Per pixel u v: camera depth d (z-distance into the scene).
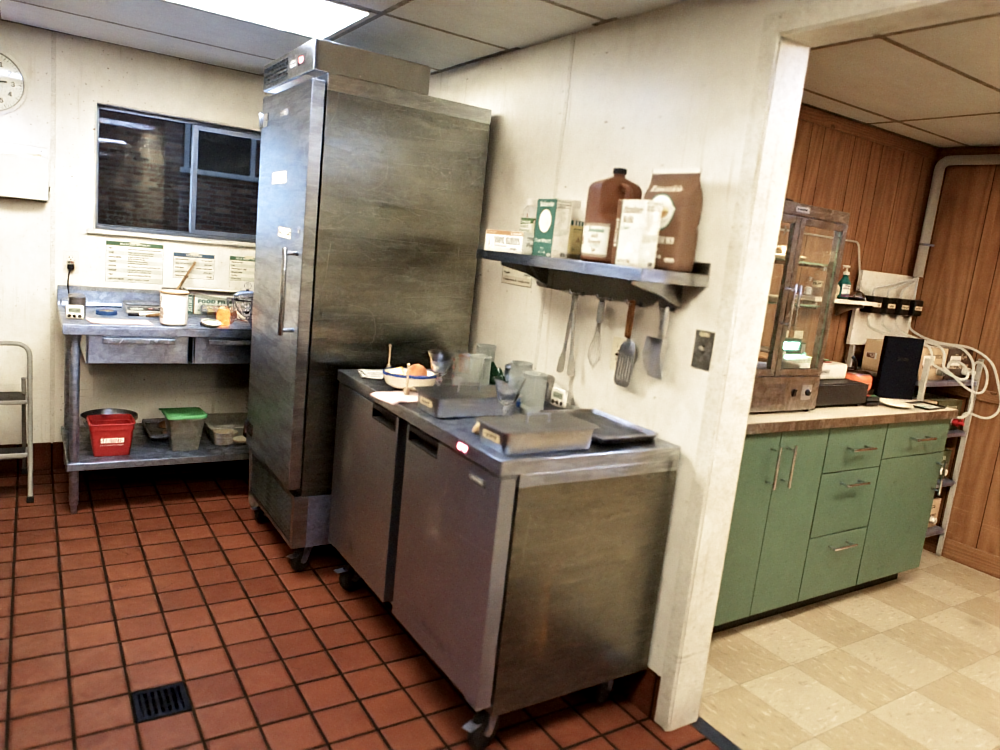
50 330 3.789
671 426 2.267
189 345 3.595
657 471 2.172
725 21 2.087
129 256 3.919
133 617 2.591
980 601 3.506
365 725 2.155
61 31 3.533
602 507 2.077
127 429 3.481
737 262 2.040
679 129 2.236
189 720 2.094
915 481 3.390
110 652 2.371
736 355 2.089
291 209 2.871
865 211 3.819
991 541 3.854
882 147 3.788
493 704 2.003
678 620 2.229
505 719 2.251
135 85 3.779
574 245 2.551
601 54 2.540
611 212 2.279
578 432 2.014
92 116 3.704
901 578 3.682
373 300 2.949
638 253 2.057
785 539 2.906
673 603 2.246
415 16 2.687
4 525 3.195
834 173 3.616
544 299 2.822
